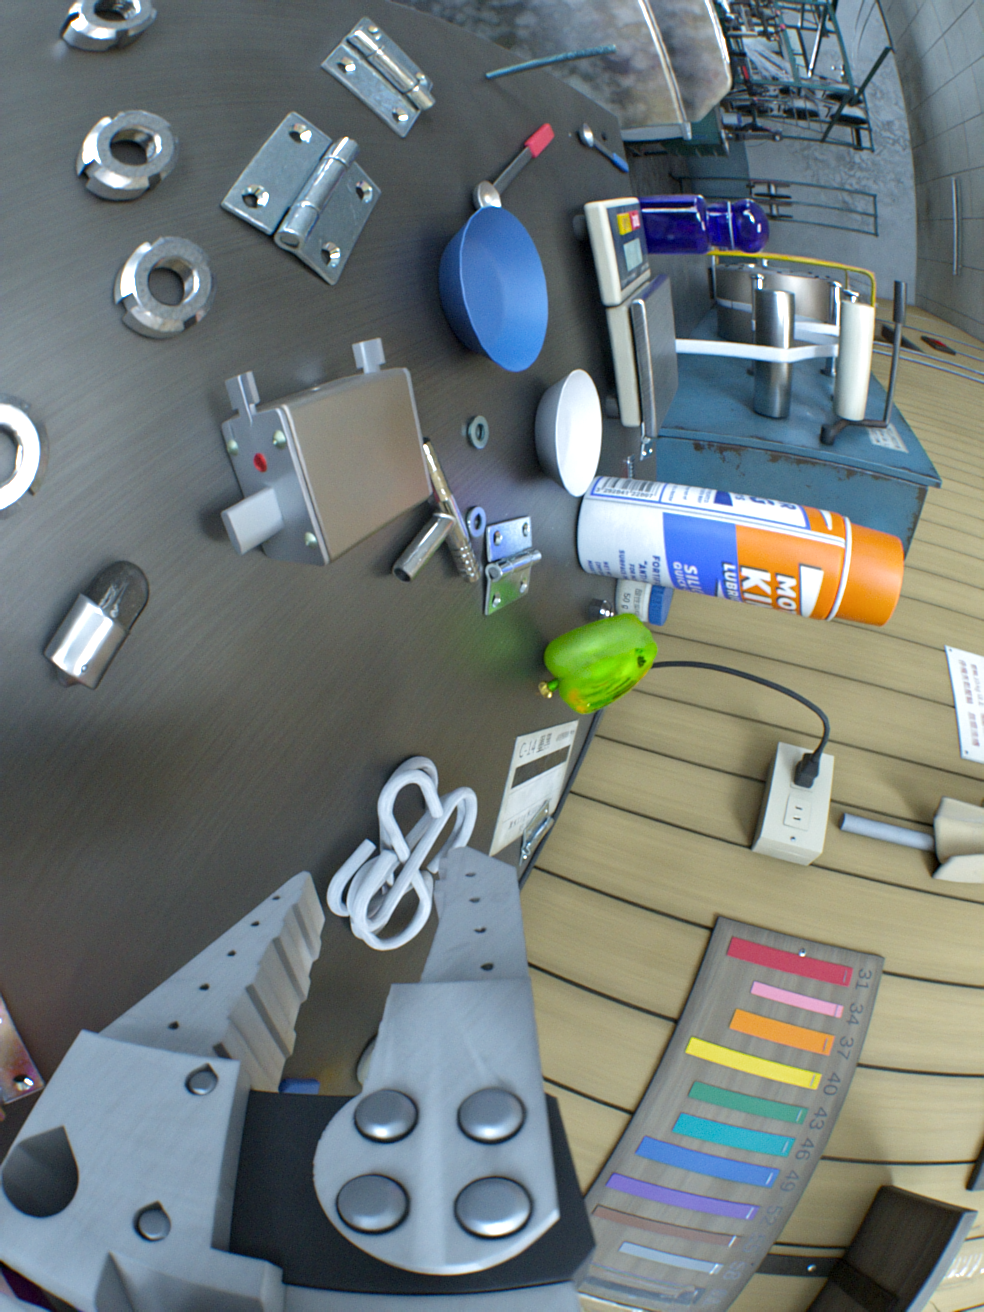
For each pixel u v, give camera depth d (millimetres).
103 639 84
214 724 133
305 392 115
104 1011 98
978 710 448
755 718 554
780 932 378
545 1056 354
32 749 82
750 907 406
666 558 331
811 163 3157
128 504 94
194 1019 50
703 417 718
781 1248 142
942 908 322
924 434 1004
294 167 87
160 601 109
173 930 125
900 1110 200
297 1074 194
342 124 92
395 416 129
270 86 64
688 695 602
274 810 161
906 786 430
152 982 117
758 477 679
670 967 388
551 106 177
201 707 128
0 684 73
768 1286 110
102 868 102
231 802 143
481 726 294
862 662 563
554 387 252
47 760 86
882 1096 221
